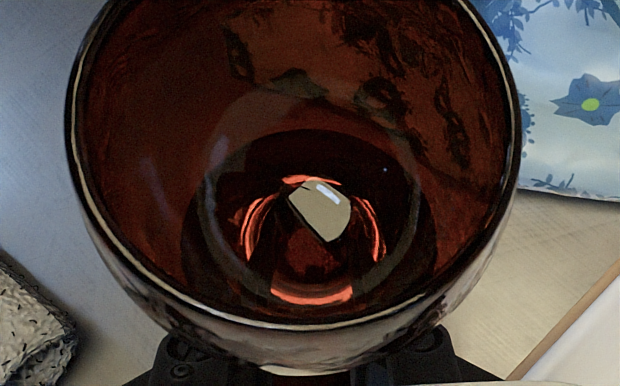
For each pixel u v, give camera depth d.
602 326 0.216
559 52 0.283
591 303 0.228
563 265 0.273
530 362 0.219
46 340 0.219
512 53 0.294
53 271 0.254
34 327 0.218
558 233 0.278
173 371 0.112
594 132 0.268
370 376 0.134
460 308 0.263
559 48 0.282
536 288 0.268
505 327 0.261
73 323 0.231
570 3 0.267
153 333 0.249
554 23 0.275
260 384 0.136
